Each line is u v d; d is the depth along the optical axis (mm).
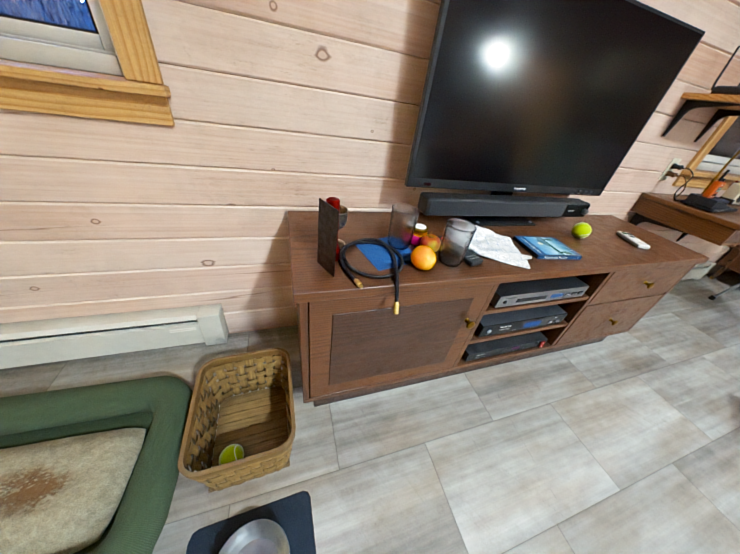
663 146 1298
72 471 660
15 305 830
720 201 1239
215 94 679
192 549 638
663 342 1559
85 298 882
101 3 533
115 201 749
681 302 1981
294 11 634
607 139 994
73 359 972
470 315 841
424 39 745
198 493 724
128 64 592
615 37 775
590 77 826
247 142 761
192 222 844
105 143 670
